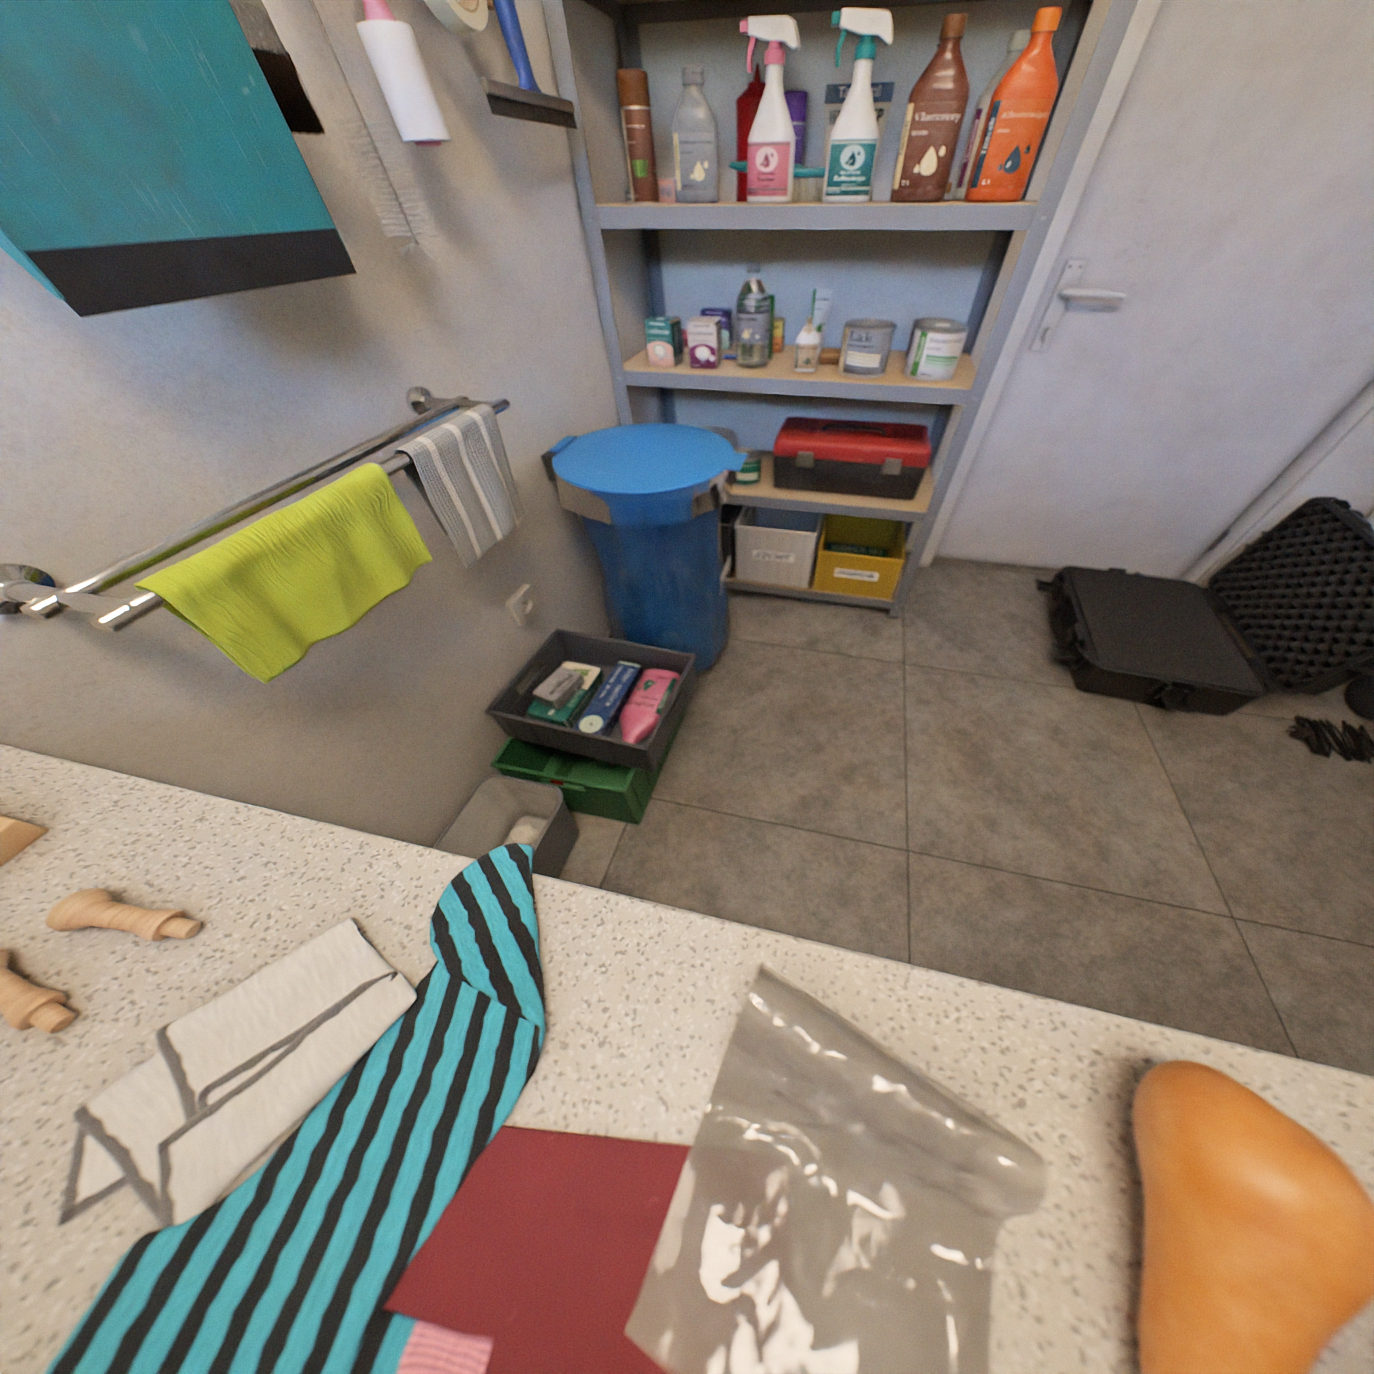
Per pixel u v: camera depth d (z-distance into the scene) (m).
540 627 1.161
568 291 1.028
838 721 1.369
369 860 0.317
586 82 0.961
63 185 0.318
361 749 0.737
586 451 1.041
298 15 0.502
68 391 0.400
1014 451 1.589
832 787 1.219
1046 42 0.770
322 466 0.539
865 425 1.421
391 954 0.278
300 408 0.570
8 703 0.399
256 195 0.415
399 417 0.697
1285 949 0.954
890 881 1.053
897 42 0.977
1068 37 0.919
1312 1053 0.840
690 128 0.913
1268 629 1.365
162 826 0.335
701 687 1.466
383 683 0.754
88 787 0.357
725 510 1.889
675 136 0.929
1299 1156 0.179
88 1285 0.194
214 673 0.535
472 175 0.743
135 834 0.331
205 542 0.506
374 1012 0.249
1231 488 1.533
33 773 0.366
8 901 0.300
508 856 0.313
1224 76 0.962
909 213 0.901
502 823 1.100
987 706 1.405
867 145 0.886
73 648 0.429
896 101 1.036
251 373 0.518
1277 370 1.288
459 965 0.264
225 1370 0.178
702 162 0.947
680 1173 0.213
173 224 0.370
